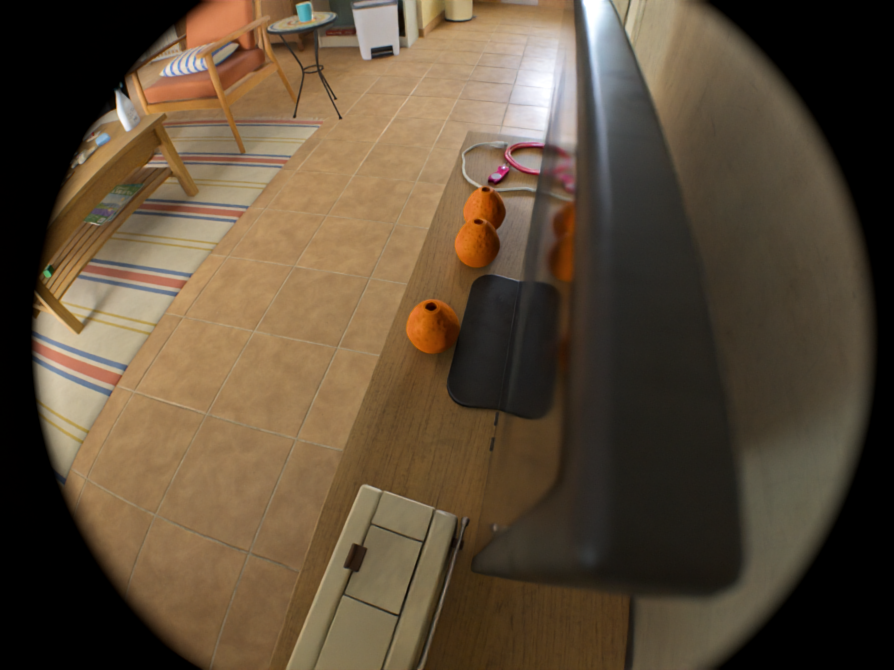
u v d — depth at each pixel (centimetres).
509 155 95.3
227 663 74.4
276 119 223.2
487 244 68.0
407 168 185.6
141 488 98.0
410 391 59.2
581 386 5.6
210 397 115.1
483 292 69.2
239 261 149.8
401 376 60.7
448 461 53.0
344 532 35.8
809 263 25.7
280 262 148.8
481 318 65.8
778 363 28.1
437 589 33.7
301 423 110.4
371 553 34.7
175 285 142.5
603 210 7.5
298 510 96.4
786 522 23.2
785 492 24.2
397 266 146.7
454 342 60.8
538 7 388.5
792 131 27.8
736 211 37.6
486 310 66.8
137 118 139.7
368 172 184.1
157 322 132.2
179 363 122.2
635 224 7.1
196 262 149.7
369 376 119.2
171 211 171.2
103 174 126.9
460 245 69.2
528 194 87.9
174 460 103.2
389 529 36.0
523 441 11.6
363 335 128.2
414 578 33.6
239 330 129.9
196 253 152.9
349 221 162.5
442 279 72.7
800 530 21.4
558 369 7.5
